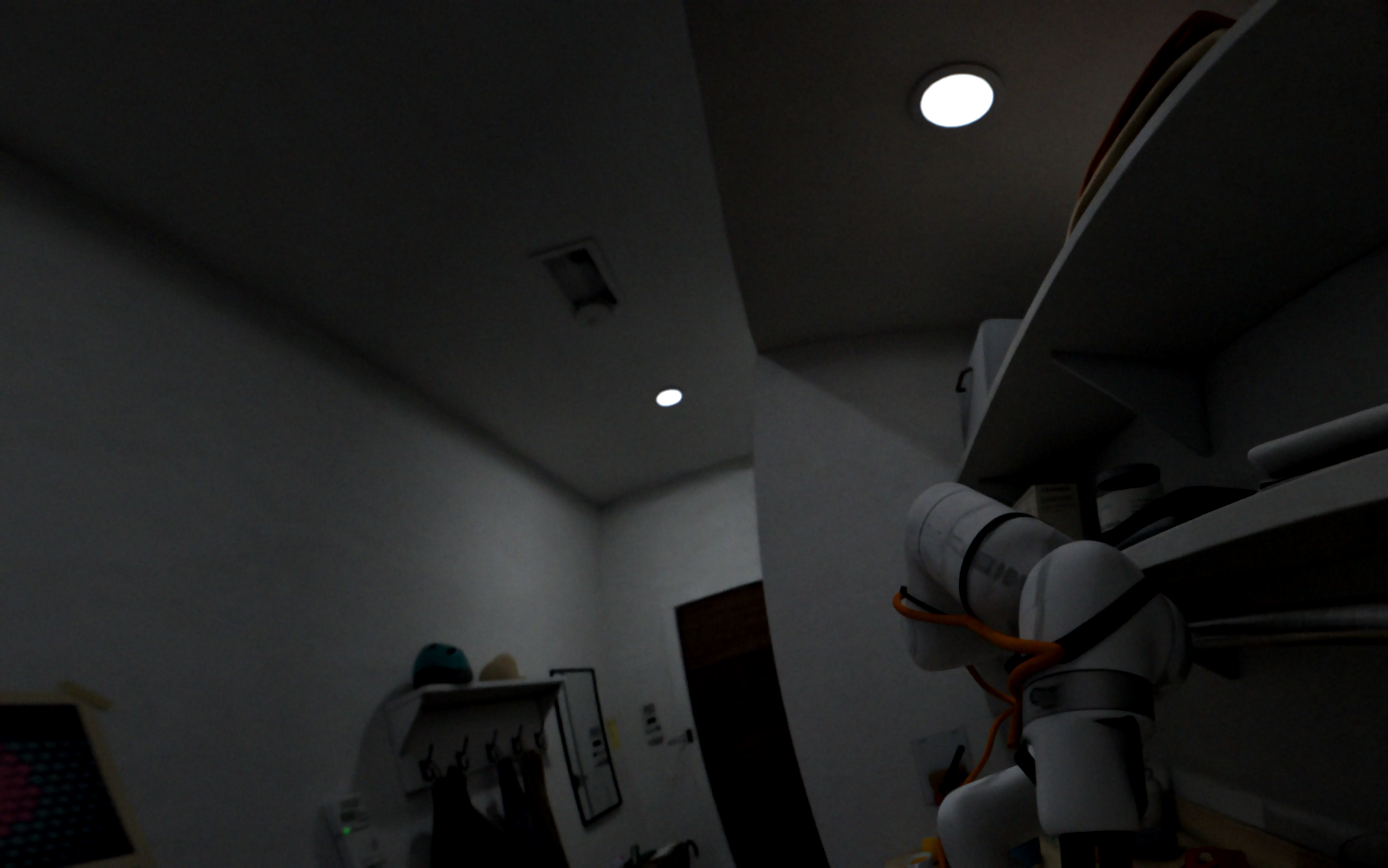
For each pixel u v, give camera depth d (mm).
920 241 662
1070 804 255
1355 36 164
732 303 836
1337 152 292
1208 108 232
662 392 949
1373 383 517
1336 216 386
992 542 300
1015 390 663
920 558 361
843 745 1064
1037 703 253
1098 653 267
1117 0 269
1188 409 722
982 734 1296
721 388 1208
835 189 417
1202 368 725
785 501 871
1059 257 403
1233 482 745
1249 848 938
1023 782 539
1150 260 430
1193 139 264
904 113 340
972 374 828
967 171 529
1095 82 420
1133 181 304
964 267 803
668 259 479
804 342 785
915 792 1197
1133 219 357
